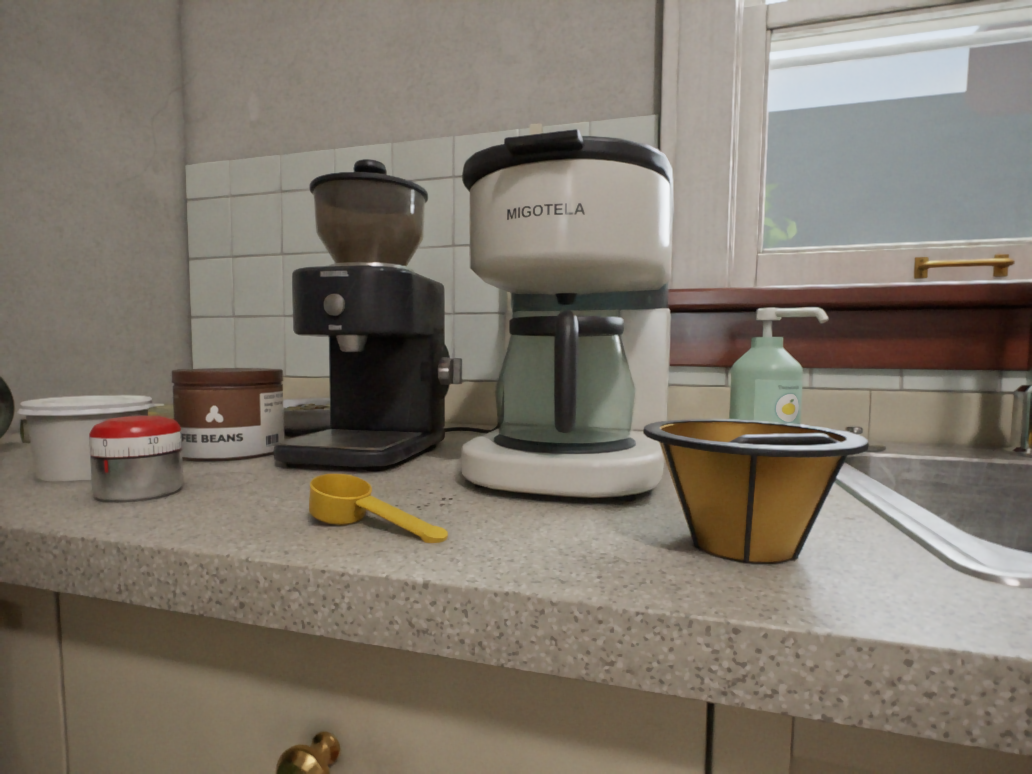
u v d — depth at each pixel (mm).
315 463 525
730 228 778
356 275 534
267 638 342
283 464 558
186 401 567
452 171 877
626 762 285
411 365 633
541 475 418
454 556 310
